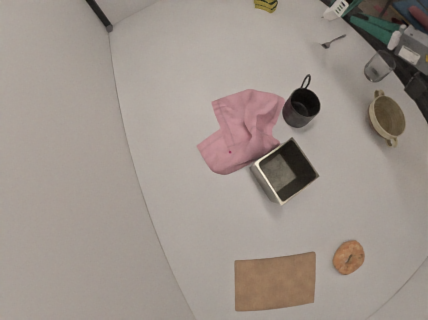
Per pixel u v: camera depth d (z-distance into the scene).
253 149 0.375
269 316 0.274
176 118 0.494
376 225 0.292
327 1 0.546
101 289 0.164
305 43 0.510
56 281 0.117
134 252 0.279
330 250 0.305
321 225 0.332
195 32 0.606
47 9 0.283
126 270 0.231
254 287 0.308
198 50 0.569
